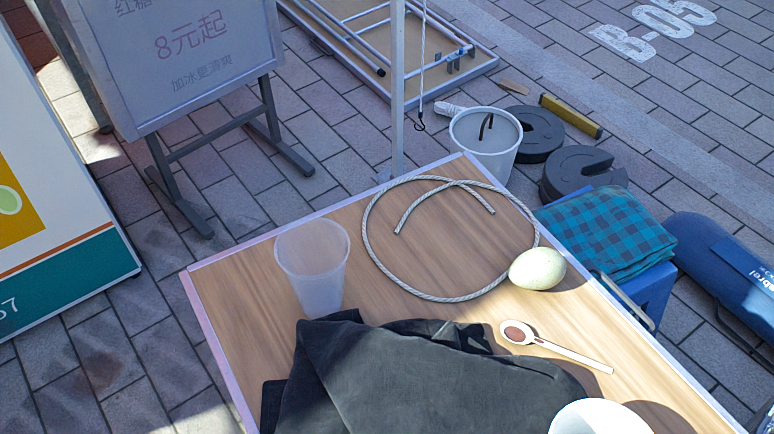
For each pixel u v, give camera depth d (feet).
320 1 7.585
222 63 4.777
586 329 2.595
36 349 4.556
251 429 2.309
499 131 5.258
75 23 3.783
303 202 5.479
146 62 4.313
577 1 7.612
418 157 5.835
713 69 6.666
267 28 4.907
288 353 2.525
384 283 2.758
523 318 2.632
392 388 2.236
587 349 2.531
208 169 5.771
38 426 4.172
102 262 4.585
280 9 7.545
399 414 2.176
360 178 5.664
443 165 3.272
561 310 2.659
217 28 4.560
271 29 4.886
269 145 5.976
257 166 5.788
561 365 2.483
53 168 3.841
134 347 4.555
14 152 3.618
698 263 4.697
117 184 5.660
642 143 5.916
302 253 2.876
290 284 2.757
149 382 4.370
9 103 3.419
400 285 2.736
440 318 2.634
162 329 4.651
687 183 5.562
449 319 2.466
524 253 2.677
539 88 6.494
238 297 2.711
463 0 7.663
